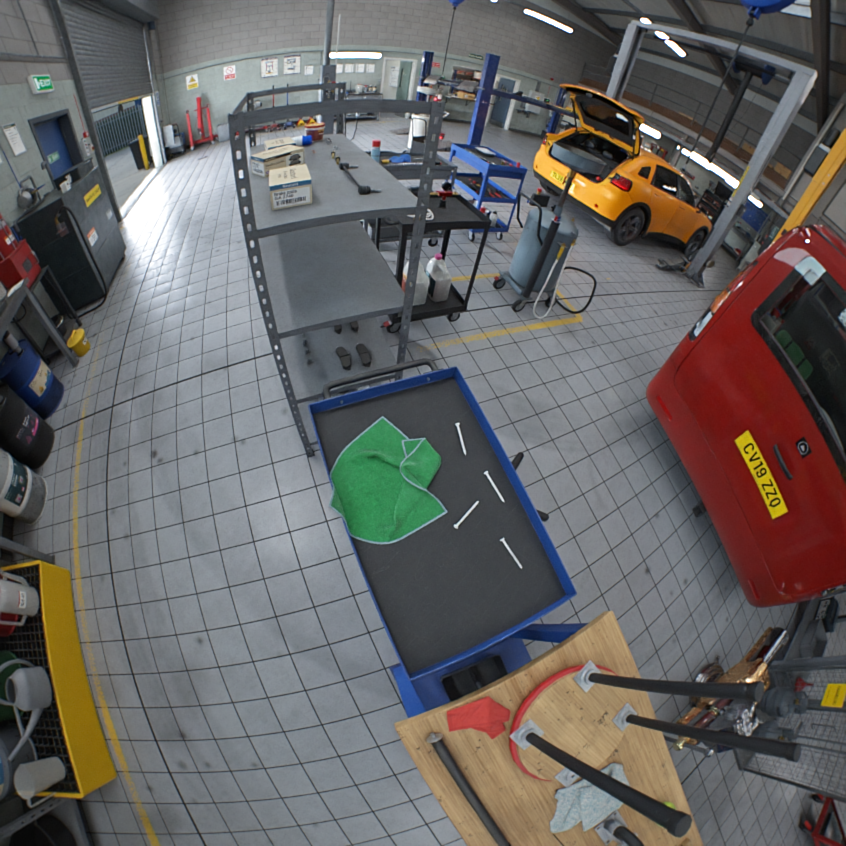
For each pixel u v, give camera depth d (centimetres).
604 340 263.2
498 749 47.4
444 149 525.0
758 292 97.6
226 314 225.7
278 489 164.3
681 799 30.1
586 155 170.8
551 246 210.3
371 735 103.6
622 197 315.1
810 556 77.7
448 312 228.8
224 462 166.6
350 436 91.0
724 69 312.3
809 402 80.5
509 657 115.8
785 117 129.7
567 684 53.2
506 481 89.6
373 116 679.4
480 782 41.9
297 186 73.2
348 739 100.7
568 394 223.1
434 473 86.7
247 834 54.5
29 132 87.7
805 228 64.3
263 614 129.1
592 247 368.8
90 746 50.2
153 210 334.2
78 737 47.9
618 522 175.8
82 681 72.9
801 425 86.0
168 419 173.9
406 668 61.2
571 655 61.2
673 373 162.5
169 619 115.1
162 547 134.3
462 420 98.2
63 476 135.7
